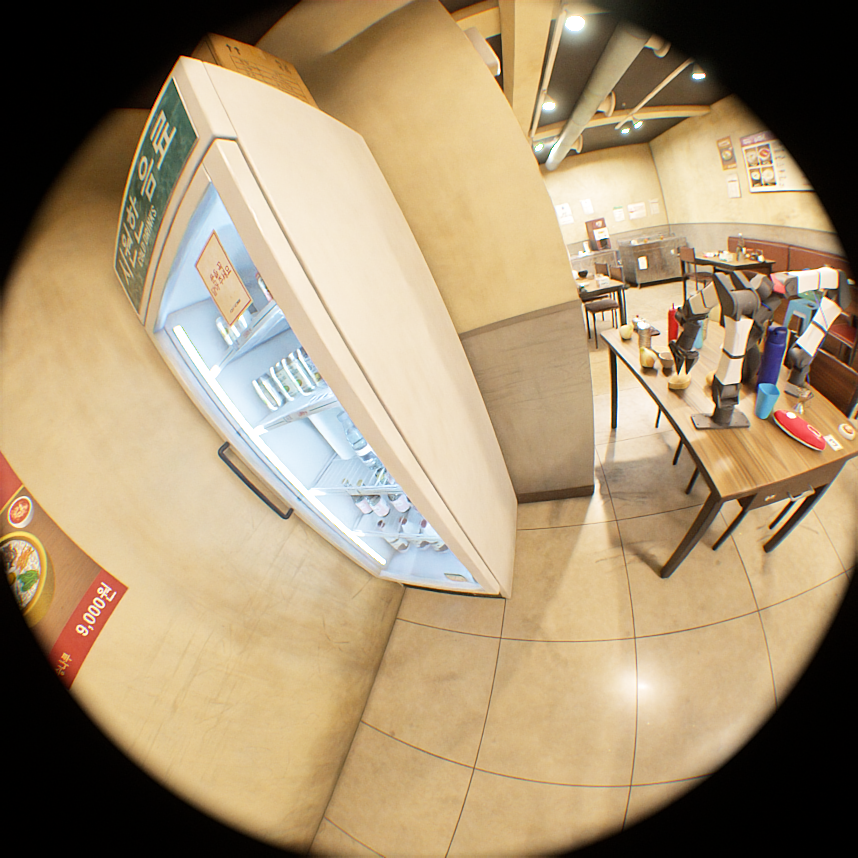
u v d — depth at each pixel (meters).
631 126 1.435
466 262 0.737
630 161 2.270
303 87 0.275
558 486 1.274
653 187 2.396
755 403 0.418
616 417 1.459
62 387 0.217
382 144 0.520
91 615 0.168
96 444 0.296
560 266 0.656
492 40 0.437
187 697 0.266
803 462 0.220
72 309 0.219
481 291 0.787
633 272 3.261
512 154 0.474
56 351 0.194
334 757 0.494
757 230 0.991
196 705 0.271
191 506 0.505
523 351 0.879
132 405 0.394
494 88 0.337
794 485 0.242
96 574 0.221
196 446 0.554
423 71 0.326
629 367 0.903
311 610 0.752
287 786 0.277
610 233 3.310
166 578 0.381
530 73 0.603
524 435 1.122
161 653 0.278
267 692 0.469
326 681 0.670
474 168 0.530
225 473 0.623
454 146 0.494
